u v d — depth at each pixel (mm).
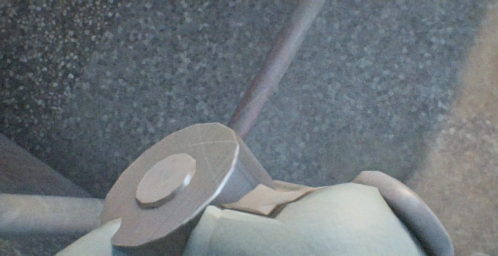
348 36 999
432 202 971
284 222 96
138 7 1058
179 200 107
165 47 1048
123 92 1058
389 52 988
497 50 961
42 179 1018
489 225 956
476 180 961
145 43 1054
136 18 1058
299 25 729
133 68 1057
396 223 95
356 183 100
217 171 107
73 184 1064
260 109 739
